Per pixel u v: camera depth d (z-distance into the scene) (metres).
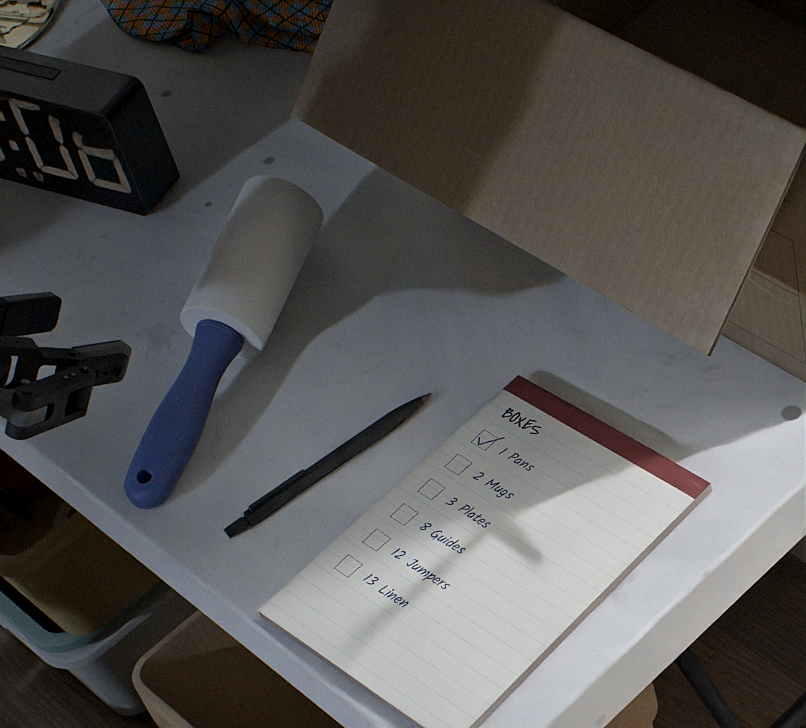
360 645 1.096
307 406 1.221
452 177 1.144
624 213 1.084
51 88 1.296
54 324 1.153
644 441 1.176
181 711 1.604
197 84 1.422
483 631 1.094
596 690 1.084
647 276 1.075
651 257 1.074
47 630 1.855
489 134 1.132
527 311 1.251
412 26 1.163
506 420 1.186
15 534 1.925
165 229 1.332
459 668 1.080
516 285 1.266
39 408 1.040
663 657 1.121
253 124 1.389
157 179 1.335
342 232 1.313
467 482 1.160
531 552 1.124
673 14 1.408
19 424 1.034
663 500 1.137
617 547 1.120
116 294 1.299
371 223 1.315
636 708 1.497
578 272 1.098
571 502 1.143
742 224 1.045
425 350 1.239
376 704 1.081
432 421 1.203
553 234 1.107
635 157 1.081
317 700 1.129
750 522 1.131
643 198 1.078
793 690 1.954
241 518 1.161
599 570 1.111
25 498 1.944
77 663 1.866
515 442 1.175
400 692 1.075
